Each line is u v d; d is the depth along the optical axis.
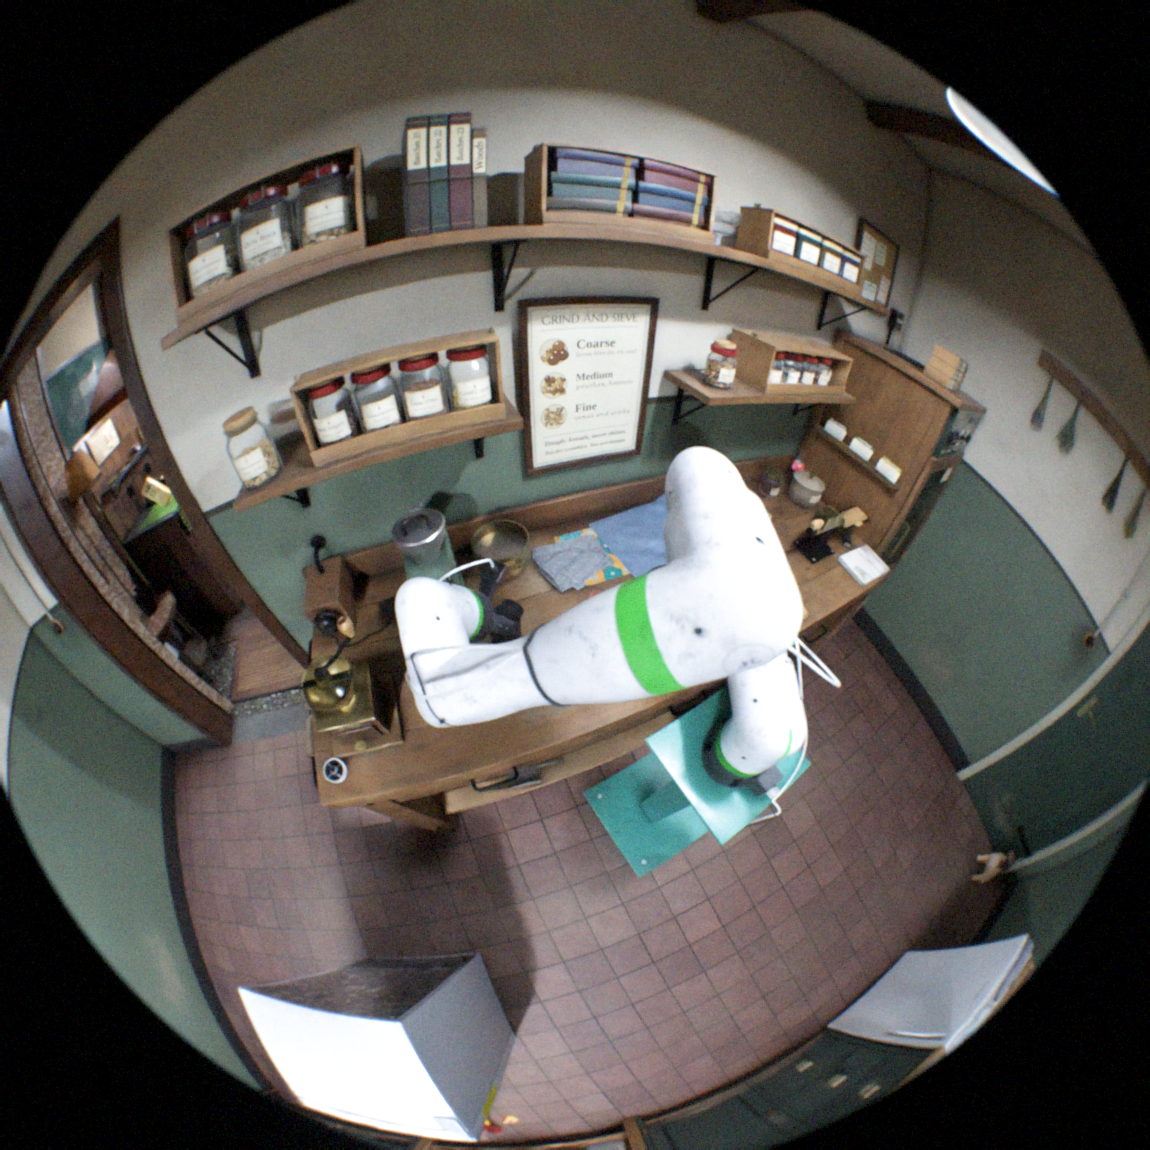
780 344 0.831
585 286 0.726
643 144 0.467
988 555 1.060
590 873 1.189
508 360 0.802
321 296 0.517
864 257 0.627
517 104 0.335
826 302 0.917
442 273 0.597
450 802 1.206
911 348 1.139
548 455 1.026
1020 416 0.704
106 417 0.853
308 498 0.817
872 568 1.087
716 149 0.486
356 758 0.687
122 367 0.303
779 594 0.289
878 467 1.084
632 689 0.355
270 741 1.420
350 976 0.534
